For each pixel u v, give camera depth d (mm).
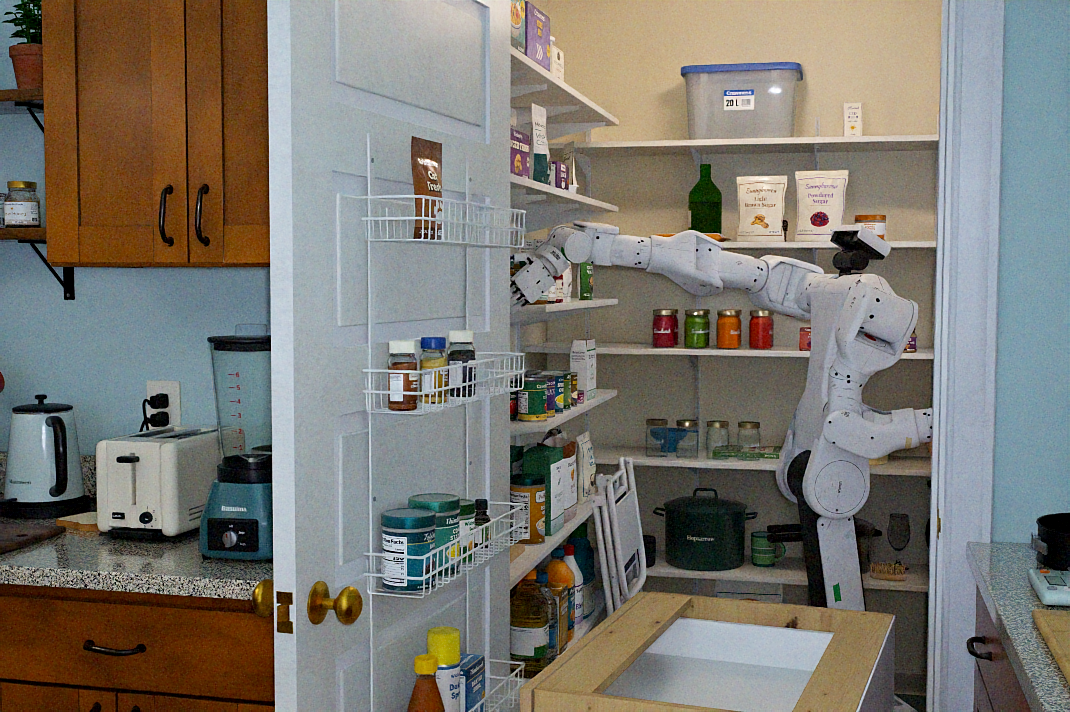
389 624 2029
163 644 2100
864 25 4389
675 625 2305
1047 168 2301
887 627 2112
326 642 1828
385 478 2012
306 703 1776
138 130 2360
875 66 4389
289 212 1708
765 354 4193
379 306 1977
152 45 2334
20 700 2170
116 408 2766
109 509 2335
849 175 4431
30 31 2641
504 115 2478
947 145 2338
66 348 2785
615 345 4488
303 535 1757
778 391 4532
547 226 4228
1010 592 1975
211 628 2078
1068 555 2107
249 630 2062
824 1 4414
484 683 2228
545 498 3470
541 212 3800
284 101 1701
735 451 4384
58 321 2785
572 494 3698
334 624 1850
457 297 2281
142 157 2361
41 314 2794
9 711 2176
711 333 4574
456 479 2296
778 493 4554
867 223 4111
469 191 2302
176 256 2349
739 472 4582
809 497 2954
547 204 3794
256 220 2316
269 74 1705
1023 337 2328
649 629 2096
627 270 4631
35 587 2175
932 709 2447
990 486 2336
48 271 2784
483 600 2454
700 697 2079
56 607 2142
